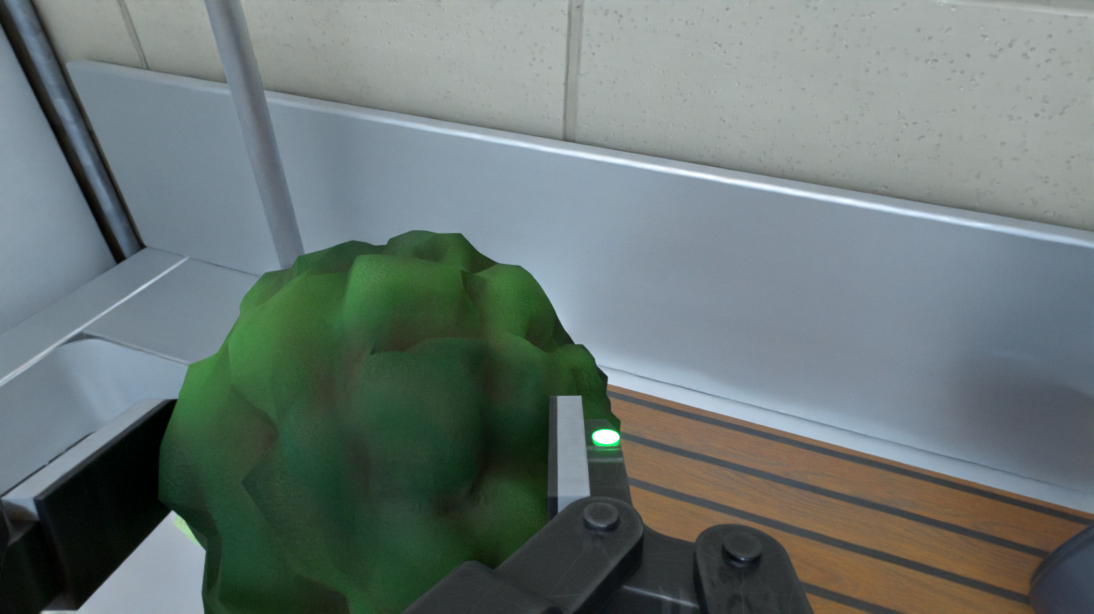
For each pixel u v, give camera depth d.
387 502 0.112
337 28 0.466
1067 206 0.369
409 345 0.132
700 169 0.418
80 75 0.556
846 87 0.372
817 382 0.477
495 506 0.121
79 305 0.592
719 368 0.502
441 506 0.118
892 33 0.349
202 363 0.126
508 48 0.430
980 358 0.420
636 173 0.427
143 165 0.598
